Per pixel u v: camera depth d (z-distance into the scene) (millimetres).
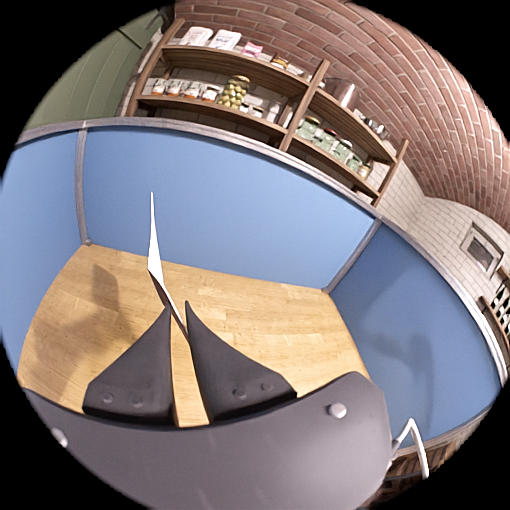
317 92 489
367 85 470
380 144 676
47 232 224
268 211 619
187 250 661
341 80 456
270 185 555
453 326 277
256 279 829
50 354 131
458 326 256
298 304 799
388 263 638
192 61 359
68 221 343
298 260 801
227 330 546
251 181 536
